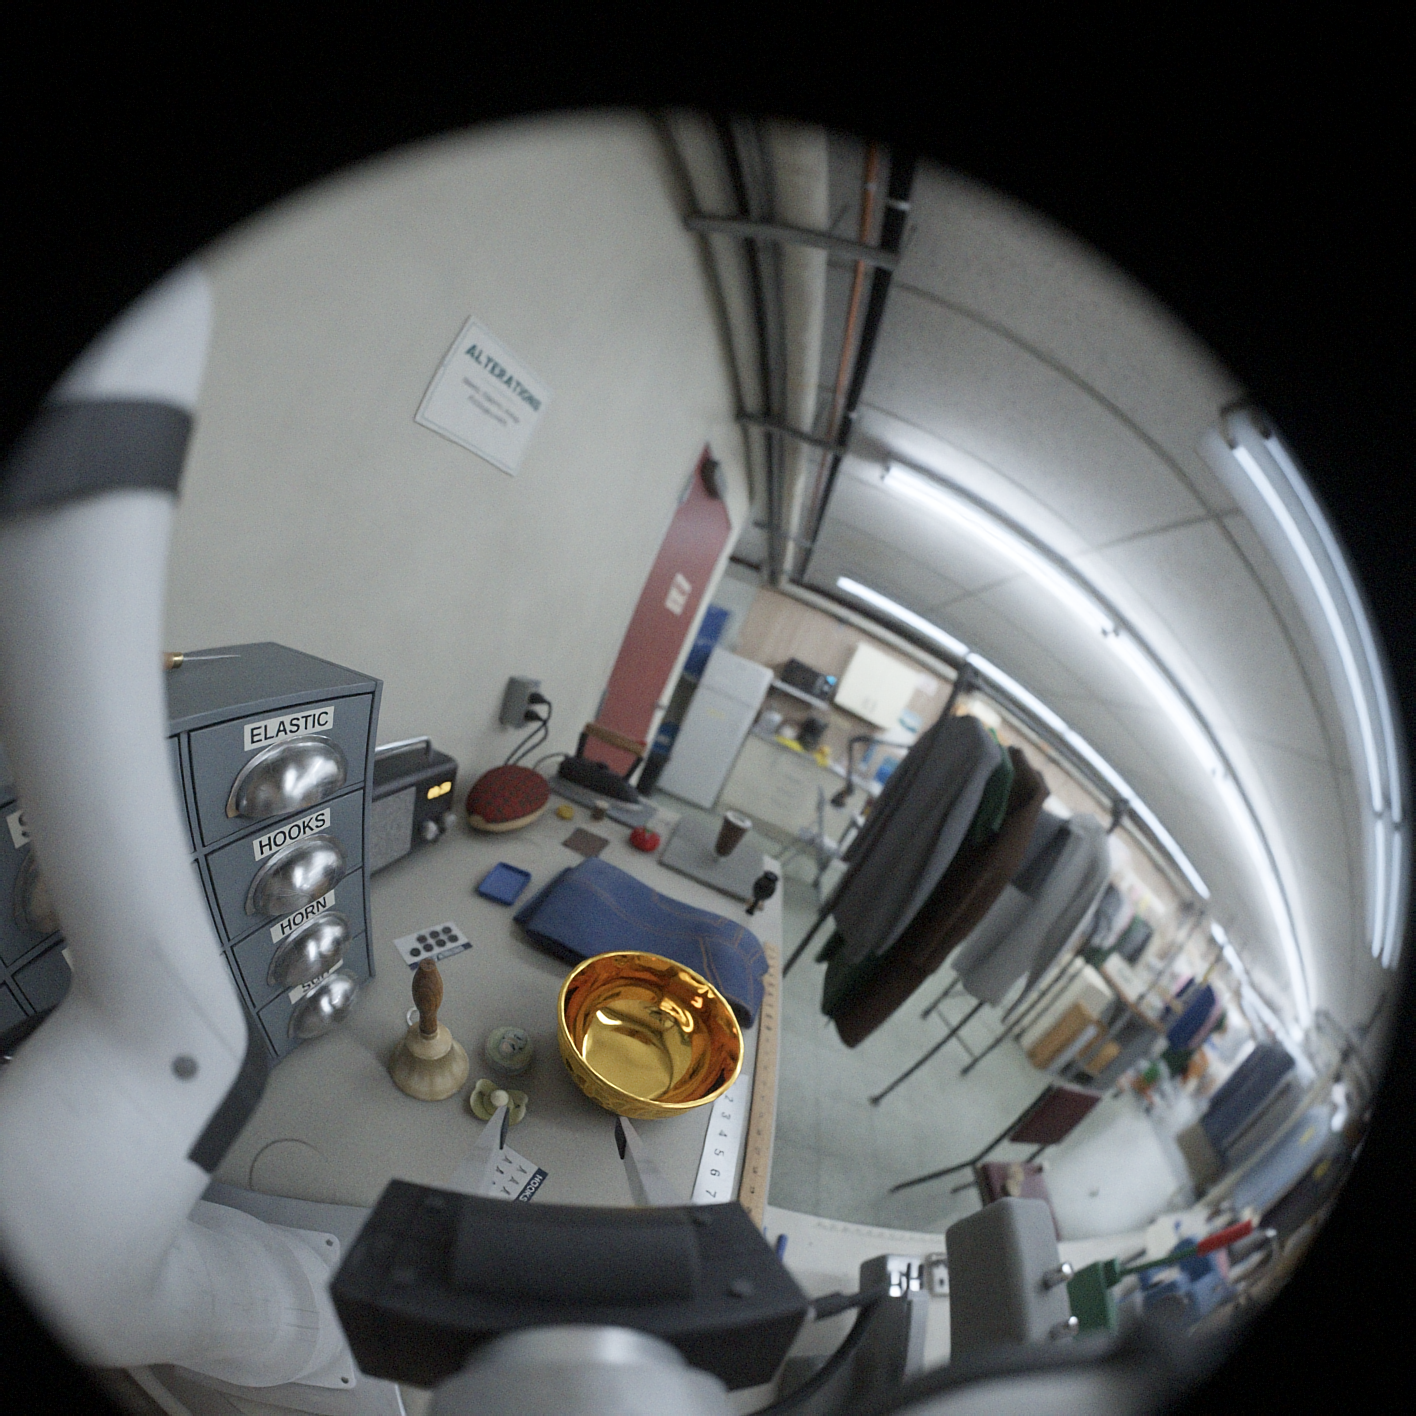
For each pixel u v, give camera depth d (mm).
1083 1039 2054
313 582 300
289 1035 285
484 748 839
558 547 677
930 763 1079
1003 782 821
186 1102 61
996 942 1220
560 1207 104
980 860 909
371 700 259
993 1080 1985
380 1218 89
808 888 3406
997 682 2919
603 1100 345
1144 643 843
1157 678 869
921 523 1349
